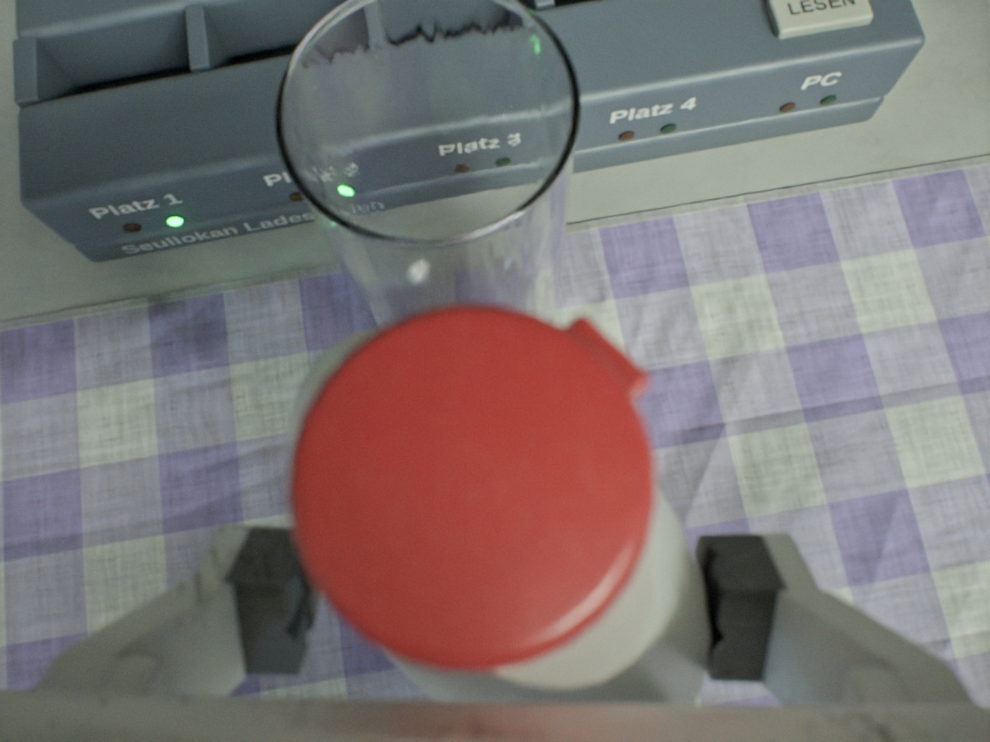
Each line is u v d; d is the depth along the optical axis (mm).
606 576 72
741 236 338
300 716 89
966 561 302
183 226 322
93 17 305
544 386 76
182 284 340
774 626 125
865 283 331
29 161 289
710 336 327
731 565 128
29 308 340
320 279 338
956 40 360
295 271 339
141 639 111
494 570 72
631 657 93
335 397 76
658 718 89
